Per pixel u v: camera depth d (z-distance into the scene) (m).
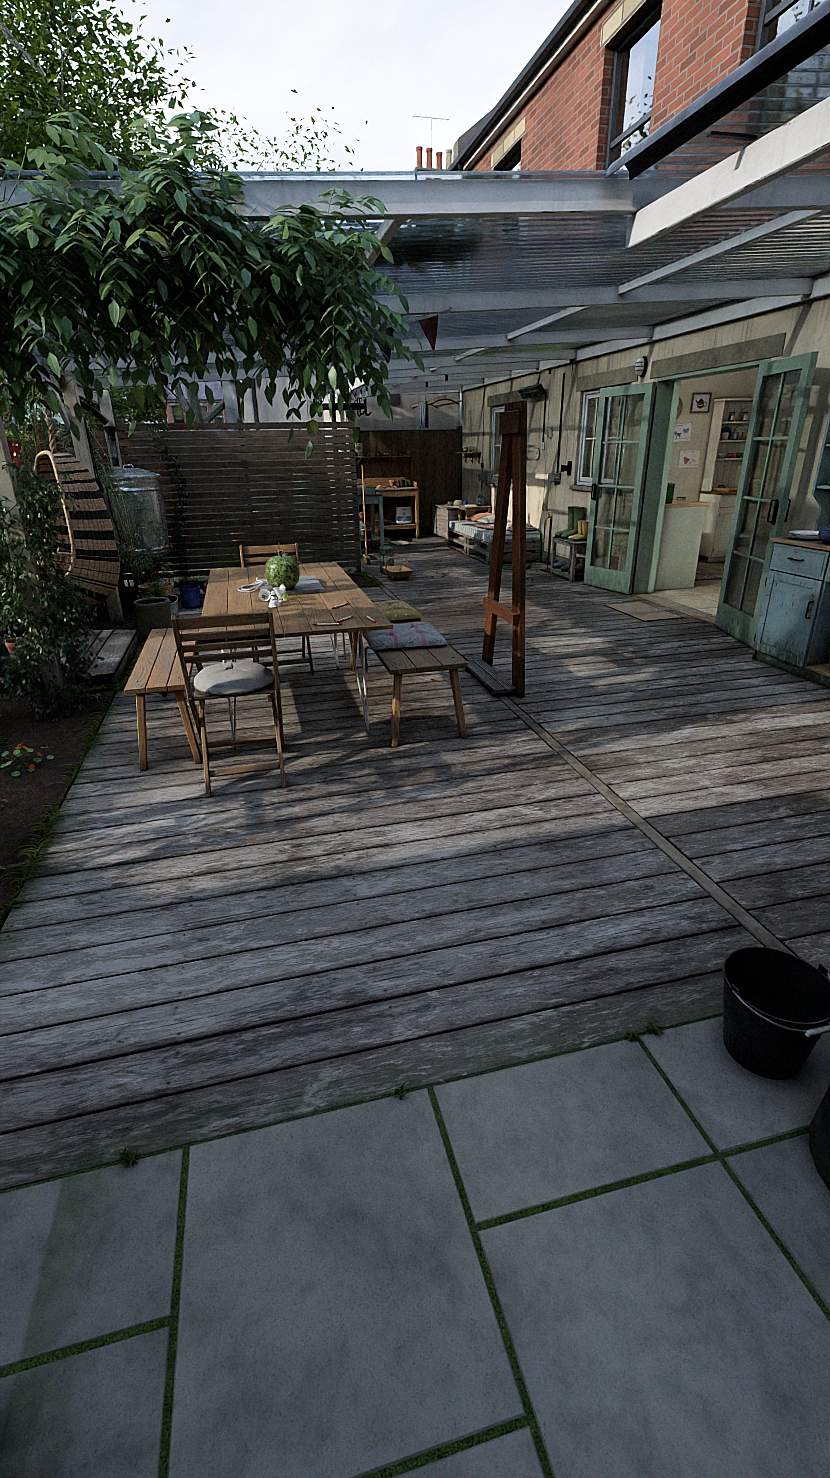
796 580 4.434
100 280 1.967
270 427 7.657
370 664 4.992
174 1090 1.696
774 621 4.668
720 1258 1.326
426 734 3.756
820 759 3.373
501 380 9.757
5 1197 1.461
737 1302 1.259
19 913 2.358
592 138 6.907
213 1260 1.338
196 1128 1.598
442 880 2.489
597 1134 1.565
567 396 8.005
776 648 4.672
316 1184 1.470
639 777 3.226
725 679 4.528
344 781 3.243
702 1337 1.211
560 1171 1.487
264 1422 1.117
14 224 1.901
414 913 2.315
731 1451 1.077
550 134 7.712
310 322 2.038
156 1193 1.461
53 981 2.051
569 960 2.101
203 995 1.993
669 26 5.644
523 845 2.698
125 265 1.797
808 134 1.677
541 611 6.480
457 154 10.117
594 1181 1.466
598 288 4.182
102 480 6.792
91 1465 1.077
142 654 3.761
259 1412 1.129
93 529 5.224
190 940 2.210
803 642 4.436
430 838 2.764
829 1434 1.094
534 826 2.829
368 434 11.421
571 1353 1.193
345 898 2.400
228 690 3.059
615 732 3.736
